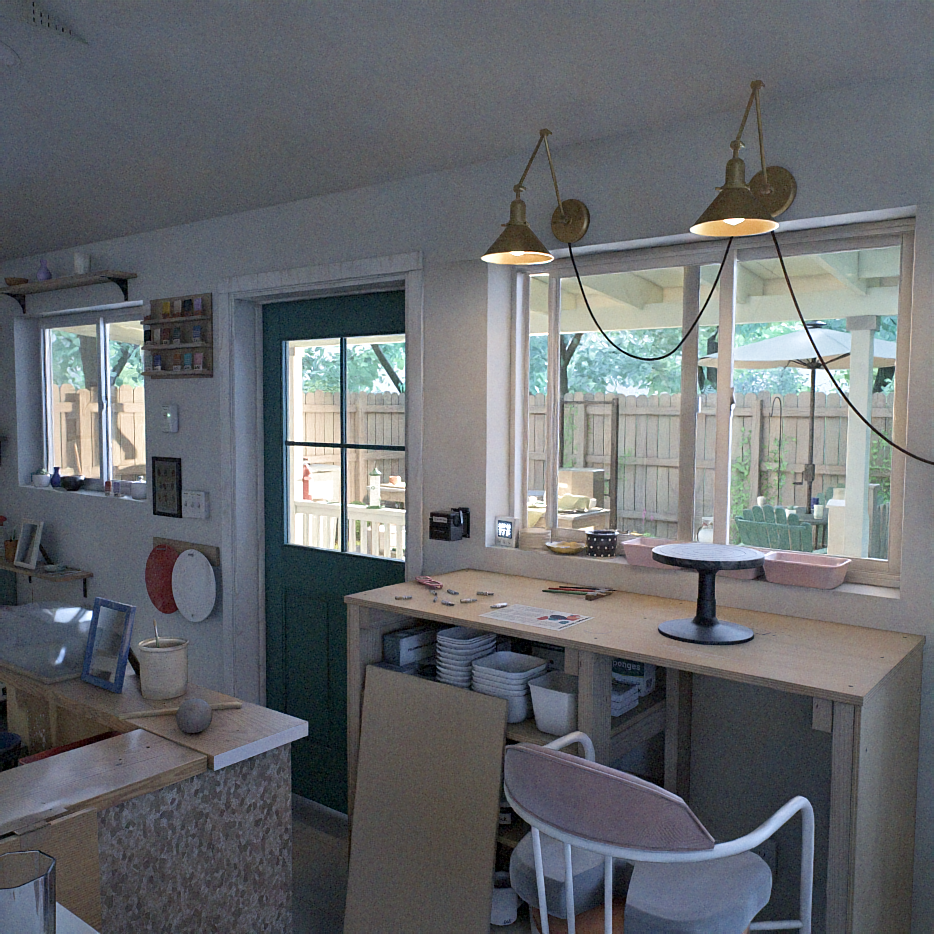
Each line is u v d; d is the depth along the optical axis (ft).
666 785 7.716
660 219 7.794
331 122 8.906
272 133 9.363
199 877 6.971
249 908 7.385
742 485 32.129
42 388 15.515
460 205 9.150
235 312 11.545
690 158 7.595
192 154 10.197
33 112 10.138
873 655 6.105
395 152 9.153
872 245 7.214
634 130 7.897
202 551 12.123
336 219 10.275
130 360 64.195
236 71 8.462
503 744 6.876
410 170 9.416
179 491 12.416
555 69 7.380
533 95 7.766
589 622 6.992
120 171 11.035
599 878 5.060
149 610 13.118
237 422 11.657
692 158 7.584
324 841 10.745
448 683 7.407
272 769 7.508
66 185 11.798
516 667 7.484
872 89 6.683
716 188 6.371
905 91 6.545
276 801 7.561
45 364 15.510
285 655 11.976
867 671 5.730
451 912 7.047
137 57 8.627
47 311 14.507
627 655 6.182
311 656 11.637
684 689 7.690
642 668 7.714
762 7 6.260
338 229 10.264
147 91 9.160
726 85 7.085
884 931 6.068
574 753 6.527
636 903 4.675
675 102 7.419
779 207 7.092
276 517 11.905
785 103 7.082
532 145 8.474
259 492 11.957
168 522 12.695
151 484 12.910
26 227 13.578
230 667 11.905
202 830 6.972
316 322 11.223
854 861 5.331
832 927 5.429
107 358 14.464
